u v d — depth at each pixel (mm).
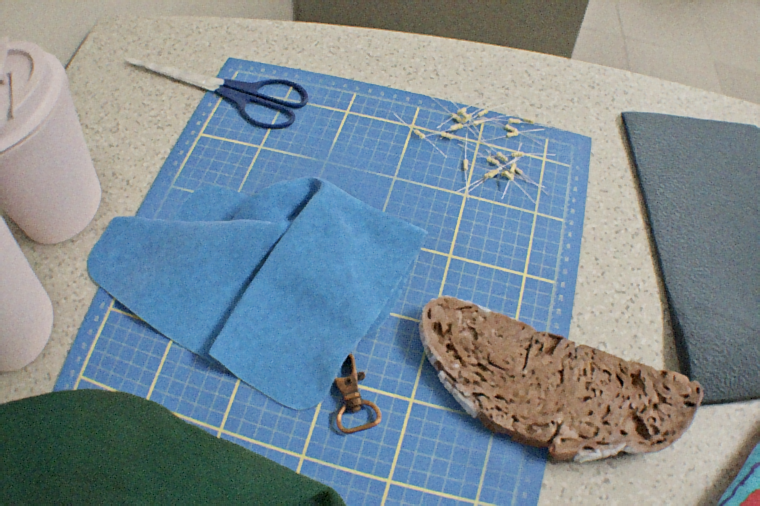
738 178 457
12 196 342
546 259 415
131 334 373
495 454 347
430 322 371
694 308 392
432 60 509
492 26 1347
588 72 515
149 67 488
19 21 433
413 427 354
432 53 514
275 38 517
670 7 1788
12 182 330
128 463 313
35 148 322
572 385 353
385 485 336
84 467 307
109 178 436
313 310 383
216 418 350
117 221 408
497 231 424
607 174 458
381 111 474
